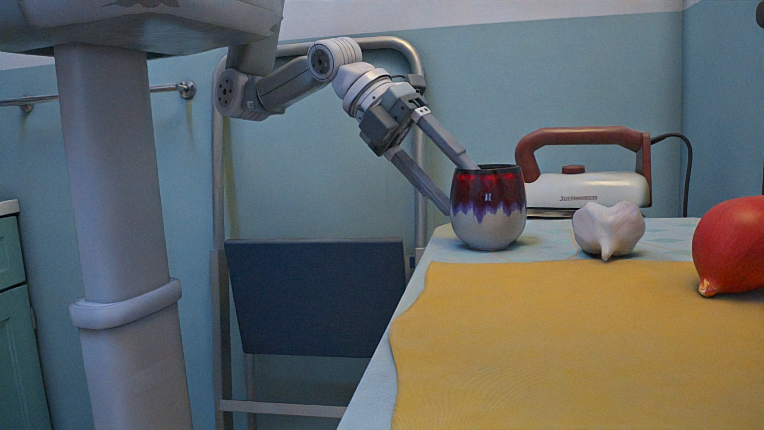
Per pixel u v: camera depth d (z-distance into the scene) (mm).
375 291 1037
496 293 453
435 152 1072
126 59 699
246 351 1135
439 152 1071
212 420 1269
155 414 748
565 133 843
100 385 702
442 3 1026
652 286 448
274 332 1107
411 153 1082
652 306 401
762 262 385
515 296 441
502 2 1006
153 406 745
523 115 1030
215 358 1092
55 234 1270
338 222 1132
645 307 400
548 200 843
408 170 664
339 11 1064
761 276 390
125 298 705
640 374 296
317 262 1040
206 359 1245
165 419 765
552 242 629
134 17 541
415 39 1045
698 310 386
